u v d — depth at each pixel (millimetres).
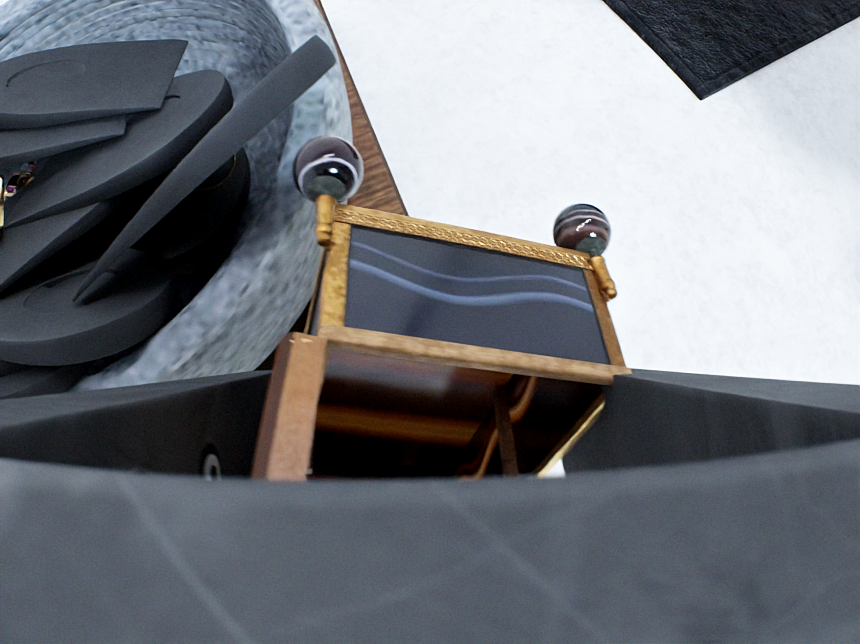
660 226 241
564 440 94
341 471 140
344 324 73
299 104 152
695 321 230
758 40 265
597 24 270
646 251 238
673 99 258
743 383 58
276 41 184
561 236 99
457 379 120
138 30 204
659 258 237
